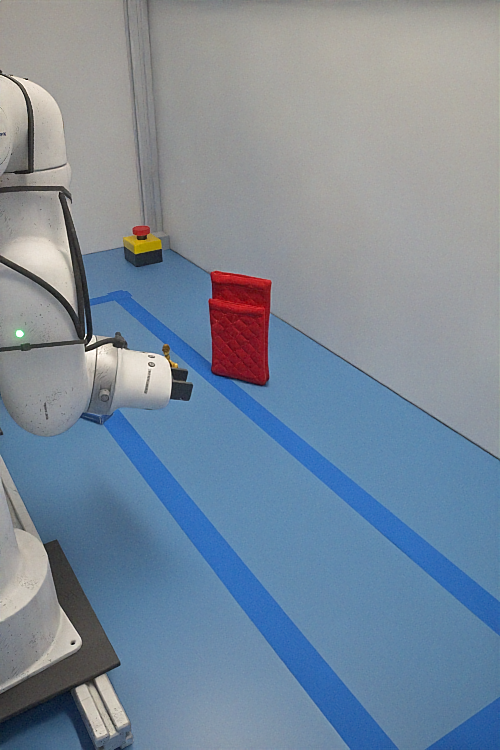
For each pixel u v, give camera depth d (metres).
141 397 0.635
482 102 0.746
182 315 1.277
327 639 0.629
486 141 0.756
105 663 0.566
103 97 1.454
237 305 0.990
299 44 0.994
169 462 0.874
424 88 0.813
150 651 0.619
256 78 1.115
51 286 0.519
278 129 1.101
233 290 0.994
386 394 1.019
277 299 1.251
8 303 0.519
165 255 1.575
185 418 0.965
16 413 0.564
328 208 1.043
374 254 0.979
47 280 0.523
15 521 0.739
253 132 1.167
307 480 0.839
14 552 0.543
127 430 0.939
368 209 0.963
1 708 0.528
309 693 0.579
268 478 0.843
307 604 0.667
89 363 0.614
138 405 0.642
